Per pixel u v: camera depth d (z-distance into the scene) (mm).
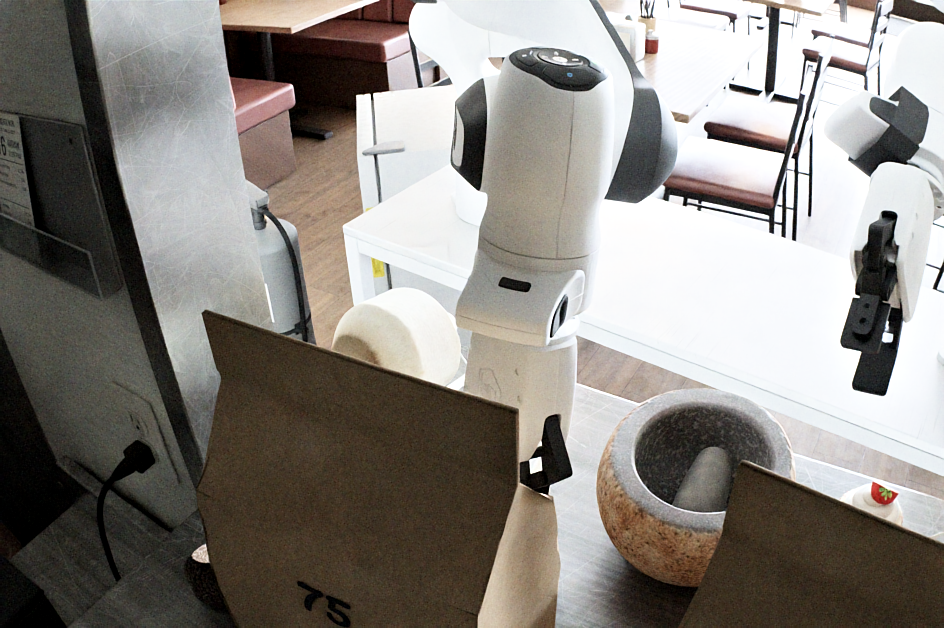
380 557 425
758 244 1291
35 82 594
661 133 613
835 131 616
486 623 419
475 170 591
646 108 616
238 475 468
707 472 643
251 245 726
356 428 437
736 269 1230
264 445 462
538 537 469
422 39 1219
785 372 1015
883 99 579
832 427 969
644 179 627
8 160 670
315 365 423
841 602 324
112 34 525
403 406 406
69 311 767
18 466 1283
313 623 469
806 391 980
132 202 592
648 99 621
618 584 652
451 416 393
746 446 673
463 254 1300
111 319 712
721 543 361
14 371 993
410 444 421
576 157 522
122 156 570
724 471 649
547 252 549
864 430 938
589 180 534
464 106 601
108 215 613
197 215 658
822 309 1129
